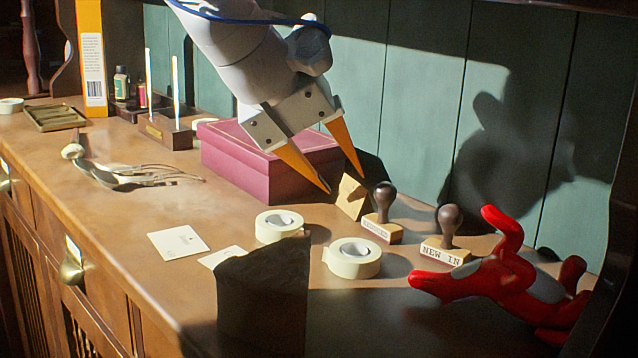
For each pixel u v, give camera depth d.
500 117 0.630
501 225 0.474
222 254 0.585
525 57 0.592
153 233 0.621
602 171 0.553
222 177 0.795
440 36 0.669
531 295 0.457
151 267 0.554
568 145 0.575
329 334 0.468
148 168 0.780
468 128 0.666
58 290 0.854
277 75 0.530
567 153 0.578
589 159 0.561
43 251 0.880
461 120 0.672
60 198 0.698
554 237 0.608
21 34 1.461
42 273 0.927
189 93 1.173
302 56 0.521
